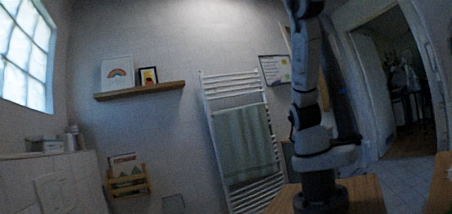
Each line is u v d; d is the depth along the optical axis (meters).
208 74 1.381
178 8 1.421
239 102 1.424
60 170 0.481
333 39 2.187
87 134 0.985
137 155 1.062
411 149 1.607
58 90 0.858
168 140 1.175
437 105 1.040
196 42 1.403
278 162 1.358
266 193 1.252
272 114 1.514
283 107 1.574
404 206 0.821
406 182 1.085
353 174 1.900
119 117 1.089
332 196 0.377
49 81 0.775
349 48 2.159
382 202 0.297
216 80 1.298
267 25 1.743
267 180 1.369
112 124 1.063
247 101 1.452
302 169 0.406
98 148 0.995
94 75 1.074
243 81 1.479
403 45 3.658
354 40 2.202
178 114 1.237
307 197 0.410
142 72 1.187
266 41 1.675
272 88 1.573
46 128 0.659
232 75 1.355
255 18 1.705
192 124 1.257
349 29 2.114
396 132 2.288
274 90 1.577
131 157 1.045
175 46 1.333
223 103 1.374
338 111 0.412
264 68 1.579
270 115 1.405
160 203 1.060
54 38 0.820
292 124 0.454
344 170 1.878
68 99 0.974
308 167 0.396
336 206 0.340
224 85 1.309
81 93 1.018
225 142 1.202
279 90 1.598
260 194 1.321
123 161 1.020
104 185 0.955
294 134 0.454
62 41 0.929
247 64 1.531
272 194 1.359
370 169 1.797
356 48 2.168
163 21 1.347
